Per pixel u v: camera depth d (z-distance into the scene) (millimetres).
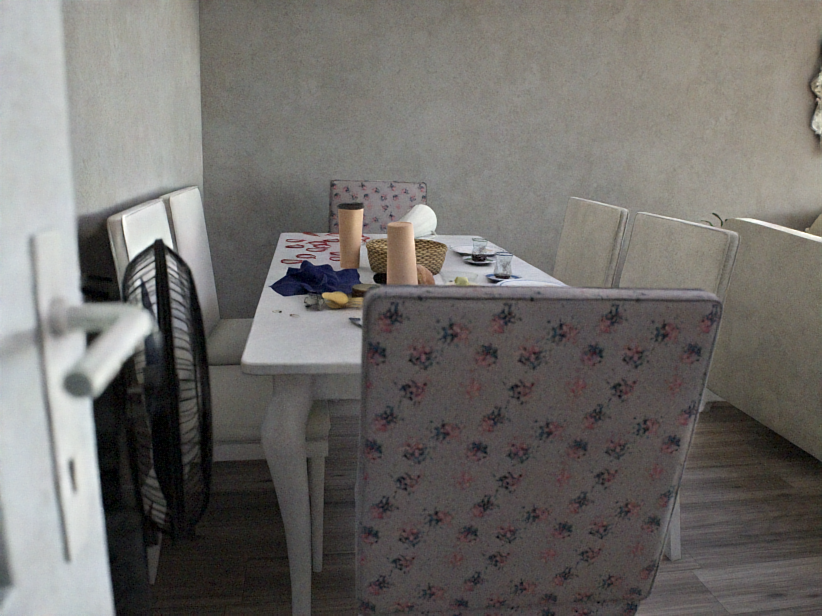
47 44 388
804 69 3673
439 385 829
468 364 823
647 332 840
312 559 1798
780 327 2394
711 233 1660
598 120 3560
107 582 505
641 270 1959
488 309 803
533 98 3475
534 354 830
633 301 828
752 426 2806
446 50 3344
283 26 3030
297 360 1153
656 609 1639
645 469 919
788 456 2524
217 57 3018
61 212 417
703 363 872
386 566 930
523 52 3407
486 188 3557
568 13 3392
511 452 876
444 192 3526
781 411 2428
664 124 3624
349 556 1819
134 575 790
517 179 3571
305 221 3271
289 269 1824
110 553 772
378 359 810
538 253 3696
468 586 962
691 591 1711
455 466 876
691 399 887
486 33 3354
